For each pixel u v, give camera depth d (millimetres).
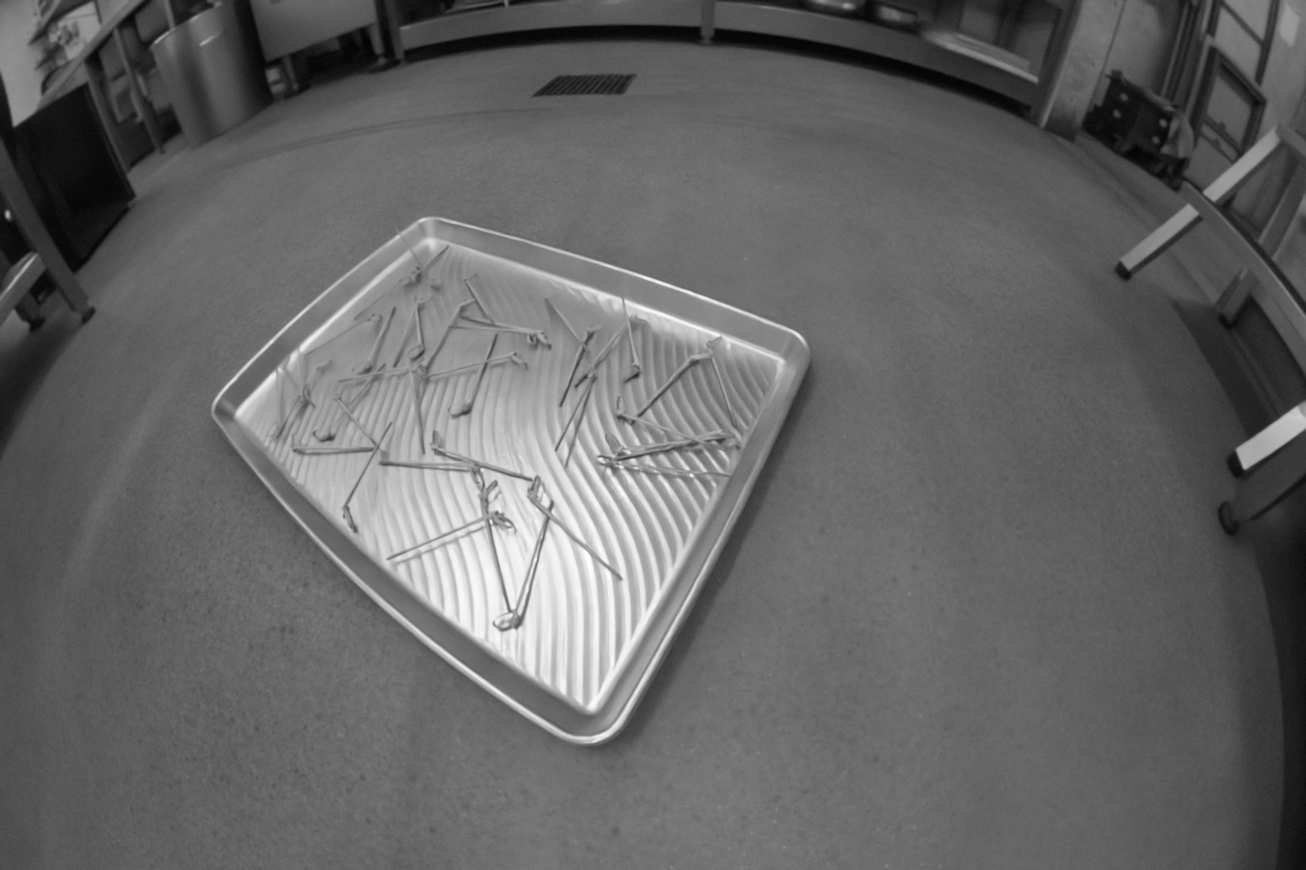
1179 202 1108
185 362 383
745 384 365
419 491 304
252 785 168
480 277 443
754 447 317
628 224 502
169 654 205
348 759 195
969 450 334
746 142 667
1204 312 538
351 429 333
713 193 552
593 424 341
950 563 280
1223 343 484
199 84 934
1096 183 863
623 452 328
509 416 343
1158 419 361
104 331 437
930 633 252
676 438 335
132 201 899
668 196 544
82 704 147
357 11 1039
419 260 466
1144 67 1106
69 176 499
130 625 207
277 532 278
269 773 177
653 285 403
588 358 379
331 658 231
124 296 493
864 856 174
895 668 241
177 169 985
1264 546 248
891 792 196
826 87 957
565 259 428
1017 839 162
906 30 1227
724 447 331
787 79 972
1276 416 381
